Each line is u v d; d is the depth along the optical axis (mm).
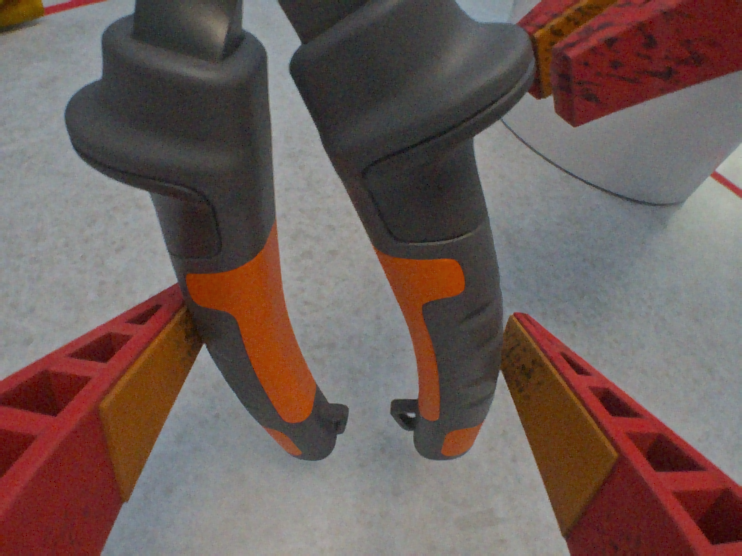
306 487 152
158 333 74
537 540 153
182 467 148
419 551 145
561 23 62
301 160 265
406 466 163
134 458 65
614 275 255
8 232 193
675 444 62
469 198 60
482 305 75
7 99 256
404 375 188
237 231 63
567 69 59
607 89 62
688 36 56
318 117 51
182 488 144
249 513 143
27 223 199
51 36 317
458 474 165
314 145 277
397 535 147
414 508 154
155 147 51
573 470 70
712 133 254
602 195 308
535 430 85
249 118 53
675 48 57
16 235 193
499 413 184
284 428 113
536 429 85
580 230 275
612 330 226
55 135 242
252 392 99
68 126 51
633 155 281
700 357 227
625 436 63
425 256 64
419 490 158
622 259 266
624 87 63
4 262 183
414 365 192
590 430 67
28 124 244
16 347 161
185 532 135
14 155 226
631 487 56
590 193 306
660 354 222
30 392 56
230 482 148
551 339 94
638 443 66
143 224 212
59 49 305
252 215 63
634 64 59
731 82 221
